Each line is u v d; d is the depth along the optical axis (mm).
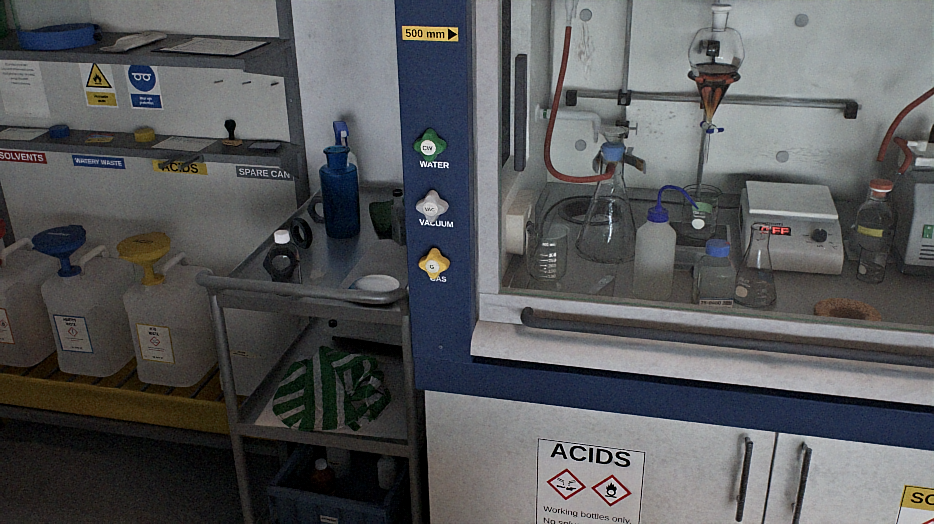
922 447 1425
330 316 1790
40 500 2568
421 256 1483
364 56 2288
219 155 2322
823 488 1562
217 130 2460
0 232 2518
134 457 2741
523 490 1719
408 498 2234
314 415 2009
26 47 2208
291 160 2383
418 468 1906
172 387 2544
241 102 2407
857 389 1393
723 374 1437
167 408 2557
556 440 1651
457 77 1339
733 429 1554
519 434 1665
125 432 2606
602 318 1502
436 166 1408
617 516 1692
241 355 2439
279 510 2144
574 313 1511
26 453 2768
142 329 2482
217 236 2609
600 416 1607
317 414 2016
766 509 1608
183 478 2646
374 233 2152
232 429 1976
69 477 2659
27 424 2907
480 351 1525
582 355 1486
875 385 1388
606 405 1530
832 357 1388
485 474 1724
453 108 1361
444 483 1758
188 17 2339
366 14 2240
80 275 2550
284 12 2252
